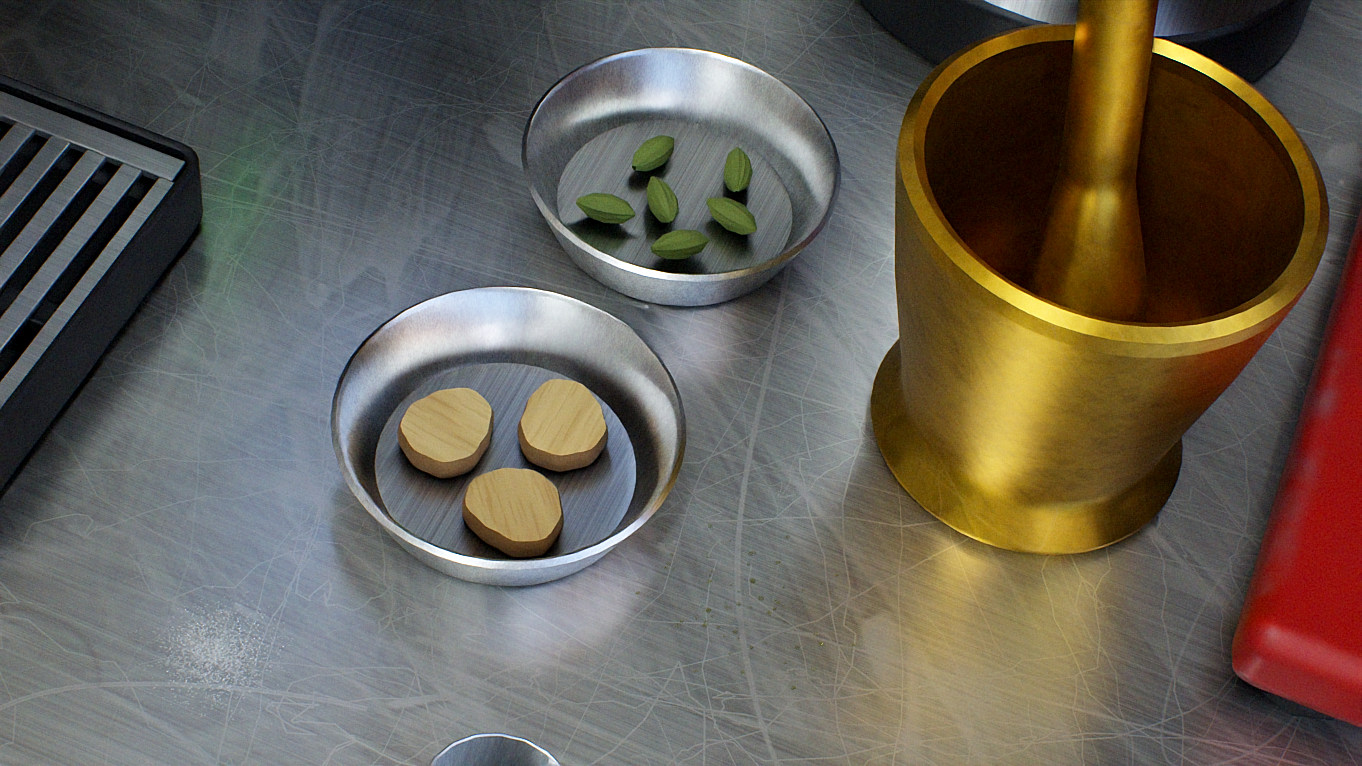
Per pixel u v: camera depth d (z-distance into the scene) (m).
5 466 0.589
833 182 0.661
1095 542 0.613
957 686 0.588
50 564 0.583
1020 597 0.607
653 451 0.609
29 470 0.600
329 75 0.699
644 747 0.568
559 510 0.596
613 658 0.583
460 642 0.582
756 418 0.635
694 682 0.581
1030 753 0.578
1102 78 0.573
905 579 0.607
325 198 0.668
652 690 0.579
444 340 0.625
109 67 0.691
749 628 0.593
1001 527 0.609
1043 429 0.569
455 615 0.586
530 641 0.584
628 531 0.580
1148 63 0.576
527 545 0.590
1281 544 0.590
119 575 0.583
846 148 0.702
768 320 0.657
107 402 0.616
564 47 0.716
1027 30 0.589
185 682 0.567
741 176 0.676
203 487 0.602
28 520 0.591
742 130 0.693
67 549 0.587
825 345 0.653
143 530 0.592
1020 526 0.609
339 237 0.660
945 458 0.610
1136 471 0.598
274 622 0.580
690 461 0.623
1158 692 0.593
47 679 0.563
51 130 0.642
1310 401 0.626
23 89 0.649
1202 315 0.610
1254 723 0.590
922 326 0.573
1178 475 0.631
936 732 0.579
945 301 0.554
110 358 0.625
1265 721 0.591
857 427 0.636
